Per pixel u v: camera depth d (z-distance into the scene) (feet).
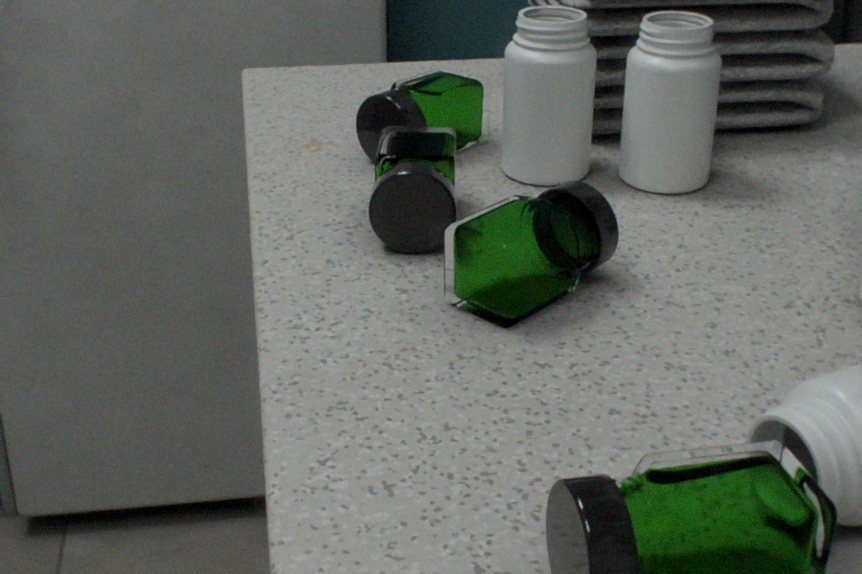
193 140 5.245
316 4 5.072
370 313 1.732
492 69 2.778
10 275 5.387
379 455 1.421
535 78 2.069
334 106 2.542
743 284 1.817
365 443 1.443
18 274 5.390
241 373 5.770
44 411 5.702
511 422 1.484
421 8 5.806
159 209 5.357
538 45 2.062
